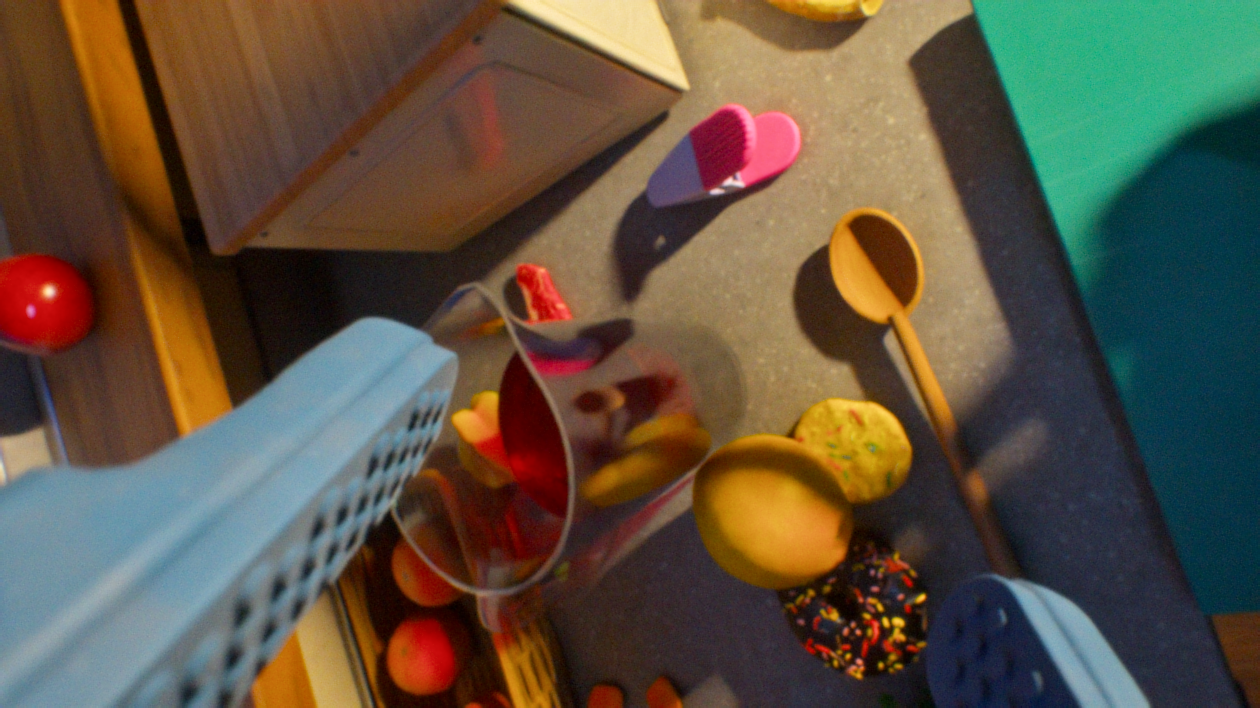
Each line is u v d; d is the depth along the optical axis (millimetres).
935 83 359
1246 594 301
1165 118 295
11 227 501
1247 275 287
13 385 510
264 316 635
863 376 400
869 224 379
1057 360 345
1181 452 307
